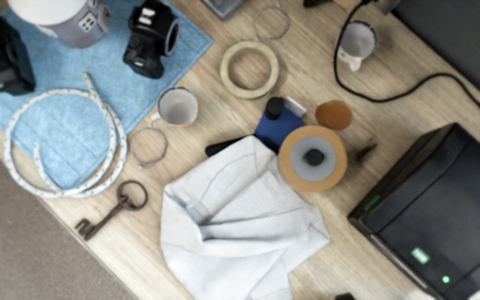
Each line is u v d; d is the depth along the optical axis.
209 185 0.723
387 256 0.699
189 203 0.720
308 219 0.727
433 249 0.611
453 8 0.667
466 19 0.664
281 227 0.719
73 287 1.593
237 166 0.730
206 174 0.721
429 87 0.764
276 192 0.734
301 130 0.698
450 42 0.734
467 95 0.762
